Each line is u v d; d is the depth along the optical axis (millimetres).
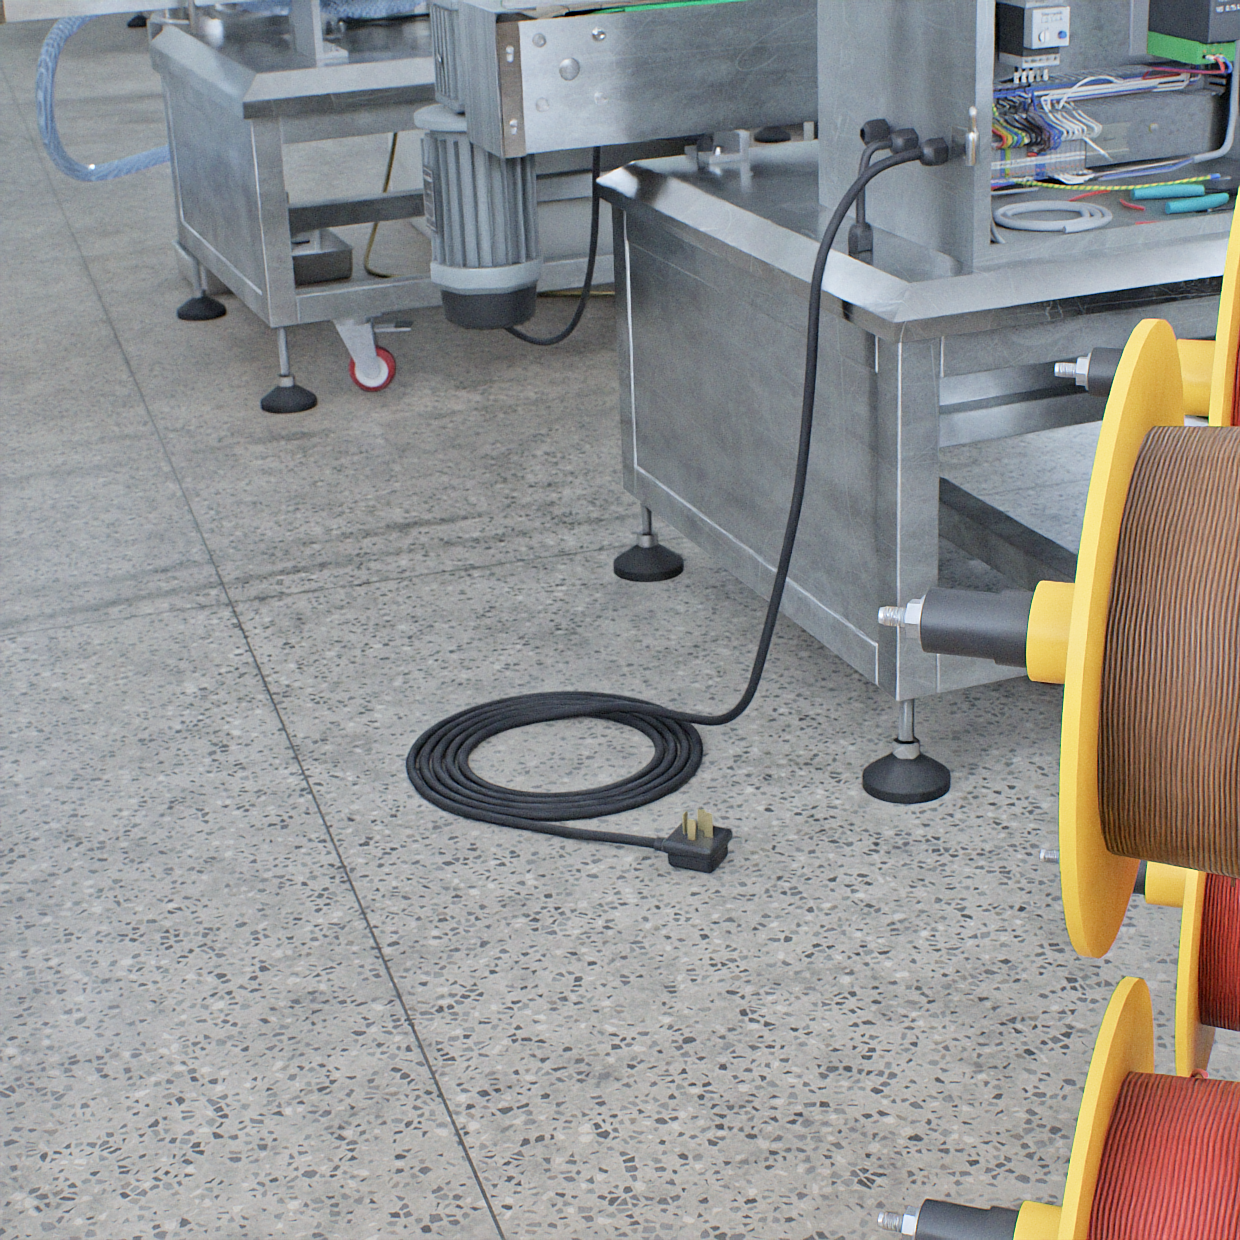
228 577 3034
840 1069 1917
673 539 3100
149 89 6780
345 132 3608
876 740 2498
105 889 2256
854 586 2384
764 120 2798
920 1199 1751
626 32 2700
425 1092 1910
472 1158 1822
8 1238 1751
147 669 2760
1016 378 3129
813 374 2303
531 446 3498
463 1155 1827
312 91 3561
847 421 2332
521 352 3986
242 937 2159
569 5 2687
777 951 2097
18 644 2849
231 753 2533
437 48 2867
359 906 2205
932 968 2059
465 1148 1835
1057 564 2540
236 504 3304
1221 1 2446
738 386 2574
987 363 2236
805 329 2379
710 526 2714
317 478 3398
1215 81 2625
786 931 2129
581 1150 1826
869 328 2218
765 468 2544
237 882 2259
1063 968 2050
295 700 2658
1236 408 1398
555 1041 1973
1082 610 968
